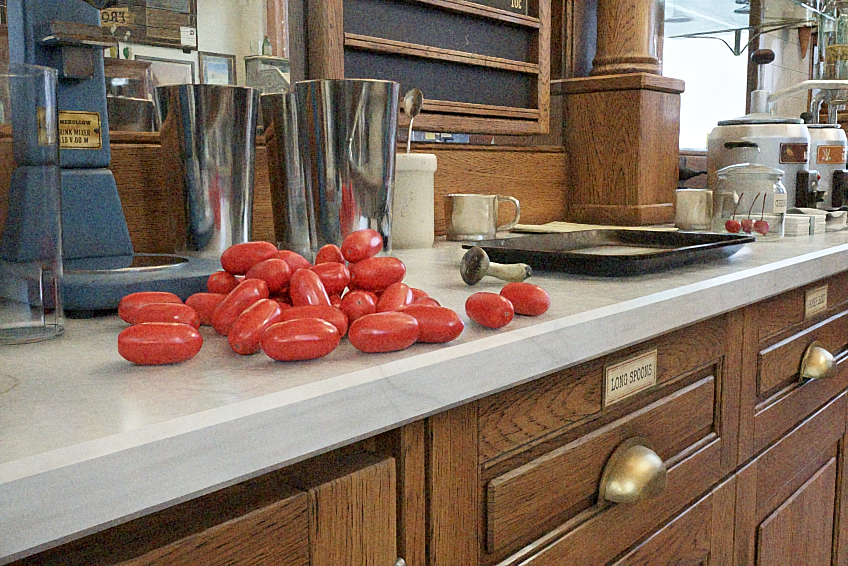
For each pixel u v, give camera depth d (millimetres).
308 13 1017
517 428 541
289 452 368
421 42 1161
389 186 772
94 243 683
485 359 475
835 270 1014
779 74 2313
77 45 638
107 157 685
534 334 513
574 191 1483
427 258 918
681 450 767
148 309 479
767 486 942
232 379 389
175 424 326
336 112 734
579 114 1461
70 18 654
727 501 847
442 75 1200
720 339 798
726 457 835
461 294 651
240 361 426
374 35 1090
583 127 1458
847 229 1309
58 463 289
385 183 765
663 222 1476
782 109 2355
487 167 1303
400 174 1013
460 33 1224
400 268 538
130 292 558
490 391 483
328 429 385
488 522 532
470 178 1272
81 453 296
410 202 1021
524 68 1324
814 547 1121
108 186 688
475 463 508
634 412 679
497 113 1279
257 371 404
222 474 341
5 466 278
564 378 581
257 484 407
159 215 874
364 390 401
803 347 1010
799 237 1164
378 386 409
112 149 829
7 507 276
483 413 511
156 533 352
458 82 1229
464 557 507
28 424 321
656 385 703
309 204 771
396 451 461
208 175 781
